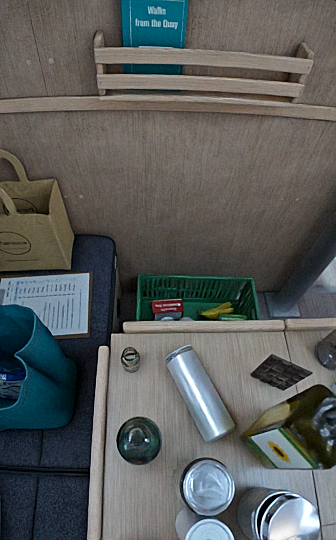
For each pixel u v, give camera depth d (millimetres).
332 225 982
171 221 1062
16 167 817
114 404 545
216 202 990
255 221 1072
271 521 356
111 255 1059
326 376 581
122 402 547
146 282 1306
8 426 686
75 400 789
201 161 855
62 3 522
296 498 374
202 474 349
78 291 955
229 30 575
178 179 907
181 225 1080
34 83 654
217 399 507
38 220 813
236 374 580
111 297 981
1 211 951
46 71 634
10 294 940
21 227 832
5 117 719
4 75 632
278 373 518
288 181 920
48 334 609
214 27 570
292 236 1146
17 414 537
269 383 566
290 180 917
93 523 431
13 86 656
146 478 484
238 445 514
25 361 551
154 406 545
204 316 1394
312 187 940
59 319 903
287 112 721
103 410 524
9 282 963
